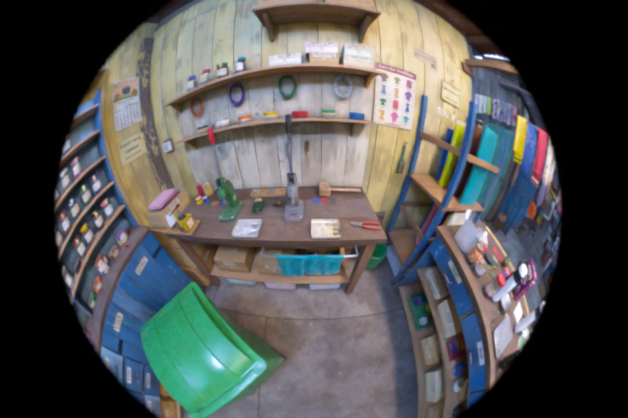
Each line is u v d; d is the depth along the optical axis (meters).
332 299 1.231
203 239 0.773
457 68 0.396
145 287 0.523
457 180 0.571
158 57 0.323
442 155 0.880
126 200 0.592
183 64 0.487
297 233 0.788
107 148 0.315
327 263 0.782
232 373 0.273
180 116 0.752
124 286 0.354
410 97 0.700
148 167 0.797
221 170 1.074
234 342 0.382
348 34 0.471
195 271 1.107
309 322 1.069
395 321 0.988
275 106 0.803
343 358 0.804
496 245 0.513
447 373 0.268
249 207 0.976
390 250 1.487
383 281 1.327
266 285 1.283
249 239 0.755
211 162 1.025
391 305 1.117
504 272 0.340
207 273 1.132
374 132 0.908
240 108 0.793
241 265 1.145
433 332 0.725
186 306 0.425
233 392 0.220
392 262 1.418
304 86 0.723
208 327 0.375
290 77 0.660
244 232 0.787
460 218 0.791
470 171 0.630
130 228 0.620
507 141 0.308
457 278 0.507
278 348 0.883
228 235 0.776
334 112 0.752
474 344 0.210
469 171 0.656
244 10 0.283
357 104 0.782
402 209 1.200
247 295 1.249
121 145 0.447
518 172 0.869
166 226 0.847
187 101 0.690
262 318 1.084
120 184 0.517
